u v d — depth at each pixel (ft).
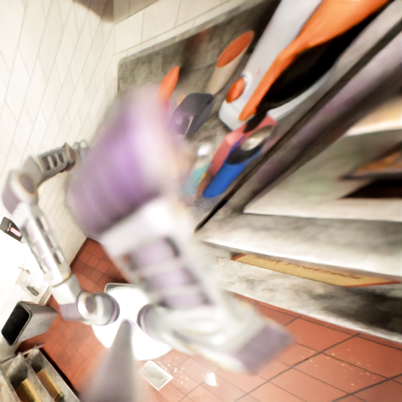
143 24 2.691
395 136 1.226
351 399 3.368
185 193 0.586
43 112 2.670
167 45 2.642
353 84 1.981
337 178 1.451
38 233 1.468
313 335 3.545
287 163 2.065
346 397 3.385
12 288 4.607
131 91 0.480
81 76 2.843
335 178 1.454
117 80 3.201
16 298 5.072
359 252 1.793
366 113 1.245
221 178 2.049
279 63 1.792
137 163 0.448
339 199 1.558
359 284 2.843
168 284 0.818
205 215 2.332
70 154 2.163
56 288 1.664
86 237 6.120
